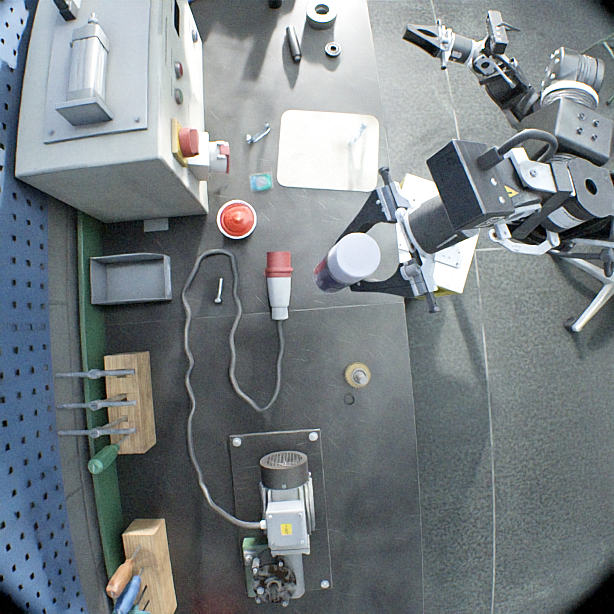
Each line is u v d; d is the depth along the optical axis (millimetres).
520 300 1770
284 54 907
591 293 1774
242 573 818
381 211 417
